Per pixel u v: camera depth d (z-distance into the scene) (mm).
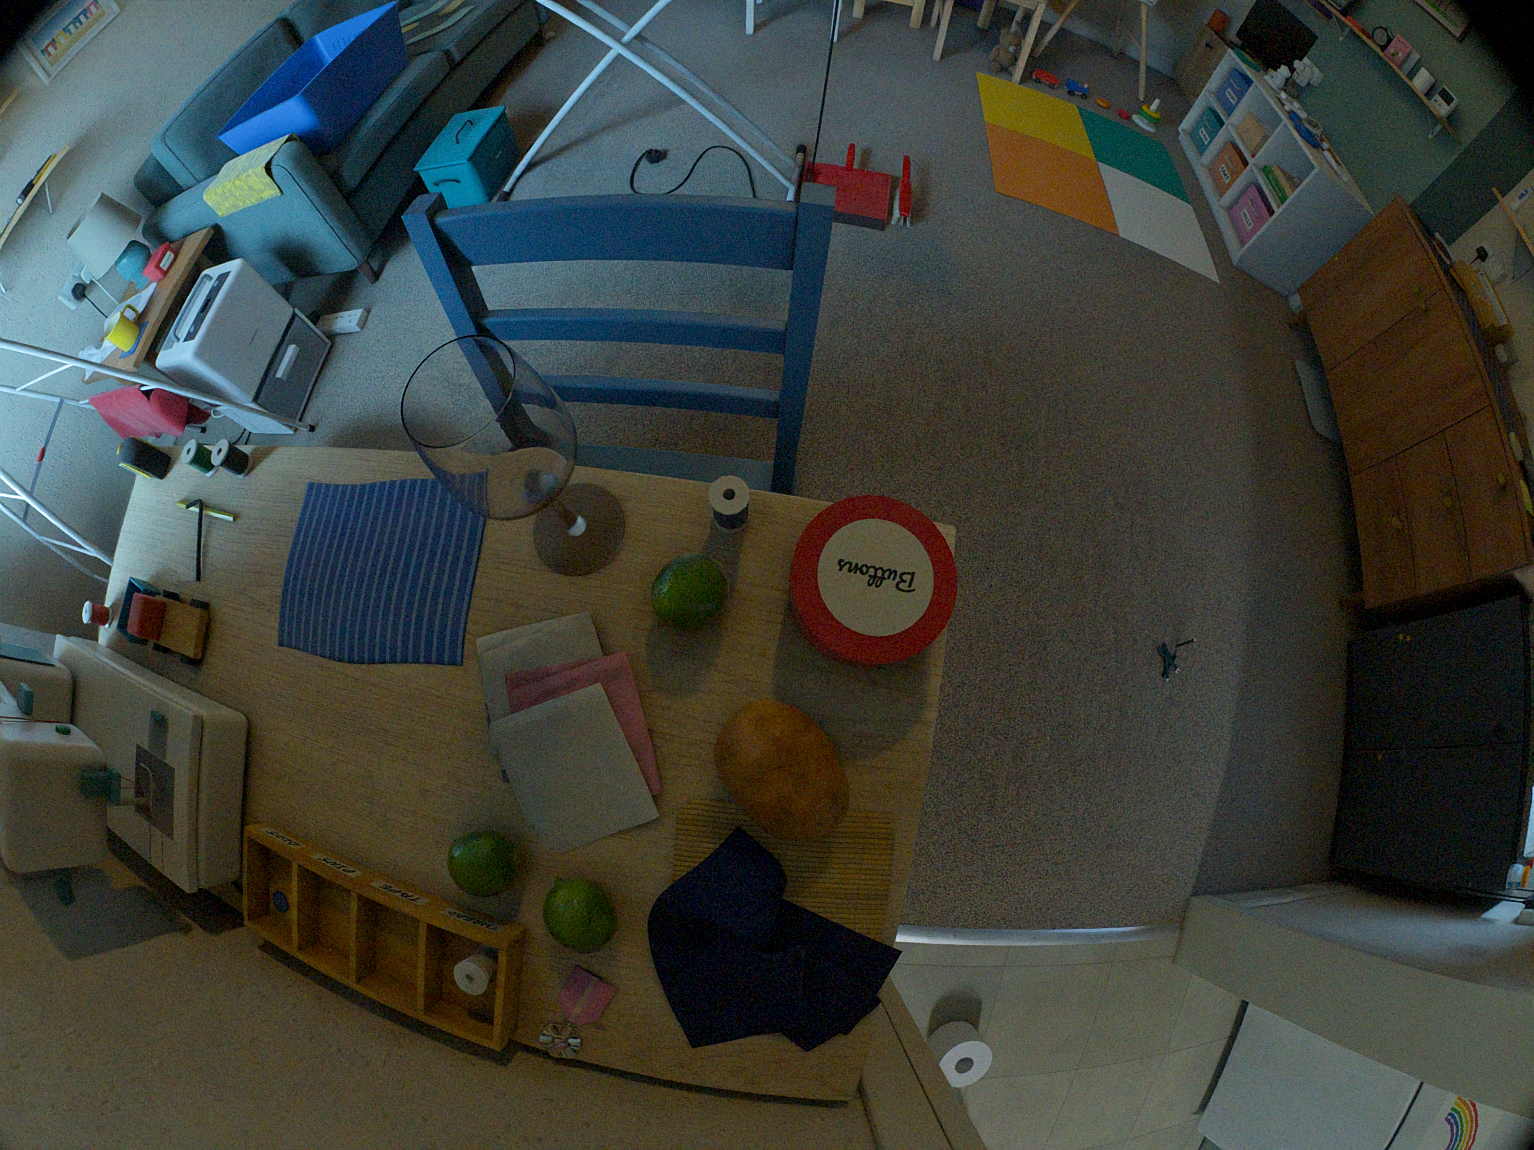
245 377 1003
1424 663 818
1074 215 1380
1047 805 1122
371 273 1297
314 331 1207
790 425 614
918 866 1105
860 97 1464
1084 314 1316
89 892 258
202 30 480
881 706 422
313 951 360
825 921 392
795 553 385
